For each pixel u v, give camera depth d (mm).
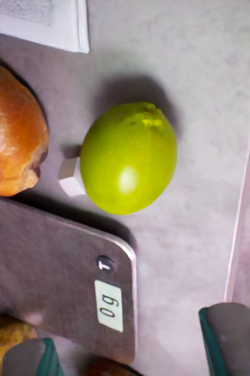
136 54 325
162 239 416
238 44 292
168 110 339
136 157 303
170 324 480
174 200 385
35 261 481
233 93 312
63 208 447
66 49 332
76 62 349
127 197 314
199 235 395
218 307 140
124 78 339
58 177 389
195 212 383
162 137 311
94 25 325
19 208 443
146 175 308
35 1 322
